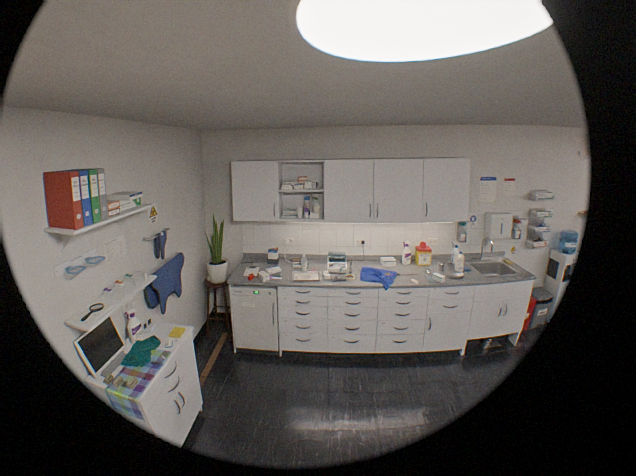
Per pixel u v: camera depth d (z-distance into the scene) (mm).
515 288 2316
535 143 2717
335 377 2342
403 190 2606
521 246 2818
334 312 2525
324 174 2695
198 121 2142
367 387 2195
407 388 2130
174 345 1673
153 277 1831
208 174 3149
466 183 2533
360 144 2935
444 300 2402
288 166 3027
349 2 385
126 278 1754
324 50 593
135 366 1440
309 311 2551
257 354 2679
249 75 836
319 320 2548
